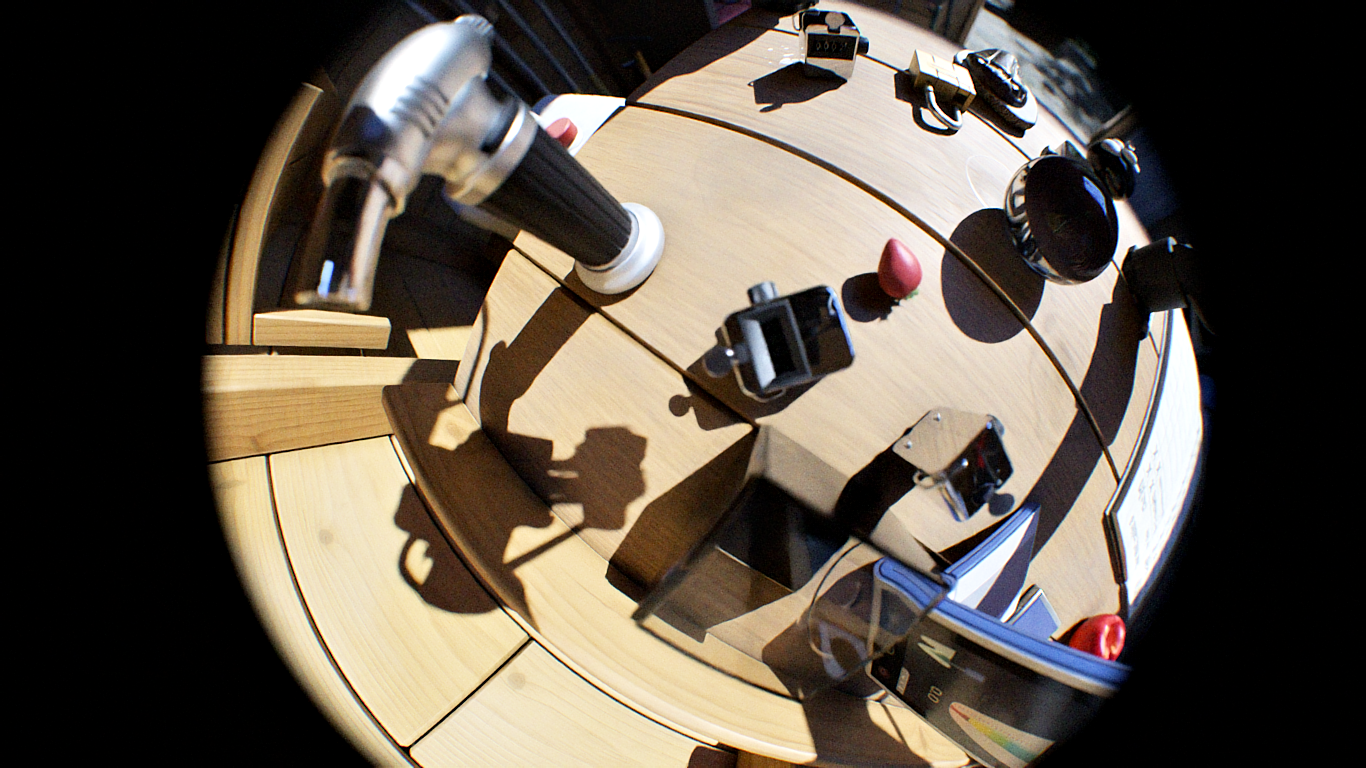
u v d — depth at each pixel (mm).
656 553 157
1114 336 78
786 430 139
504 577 104
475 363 186
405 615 82
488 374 182
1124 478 70
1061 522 95
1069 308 93
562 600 116
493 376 181
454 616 111
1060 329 97
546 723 83
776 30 125
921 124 110
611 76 764
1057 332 98
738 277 141
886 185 121
